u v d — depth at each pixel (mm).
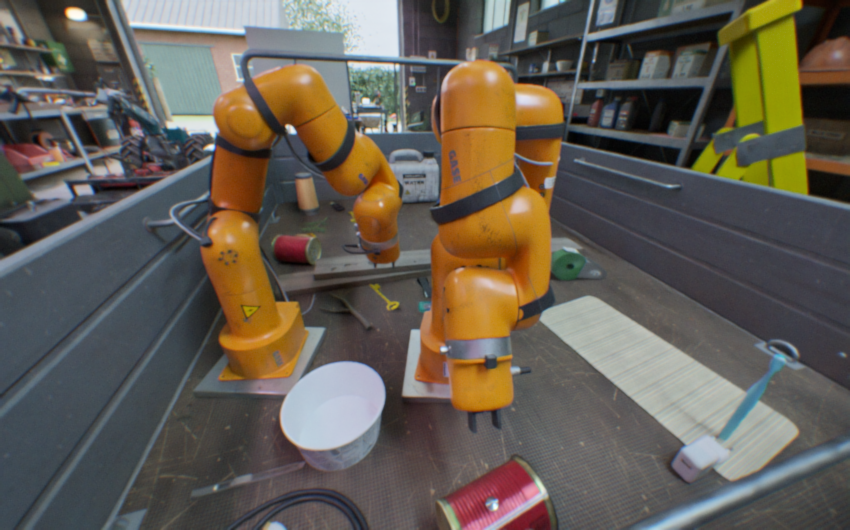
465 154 303
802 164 902
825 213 599
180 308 610
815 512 417
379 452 475
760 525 403
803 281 640
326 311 778
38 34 4413
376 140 1523
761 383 439
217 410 531
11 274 318
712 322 772
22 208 1662
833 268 597
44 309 346
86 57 4828
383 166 578
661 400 563
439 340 554
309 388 510
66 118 3810
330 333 707
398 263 916
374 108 4840
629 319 769
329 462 432
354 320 749
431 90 6434
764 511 417
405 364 631
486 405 332
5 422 297
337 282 858
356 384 544
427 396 545
